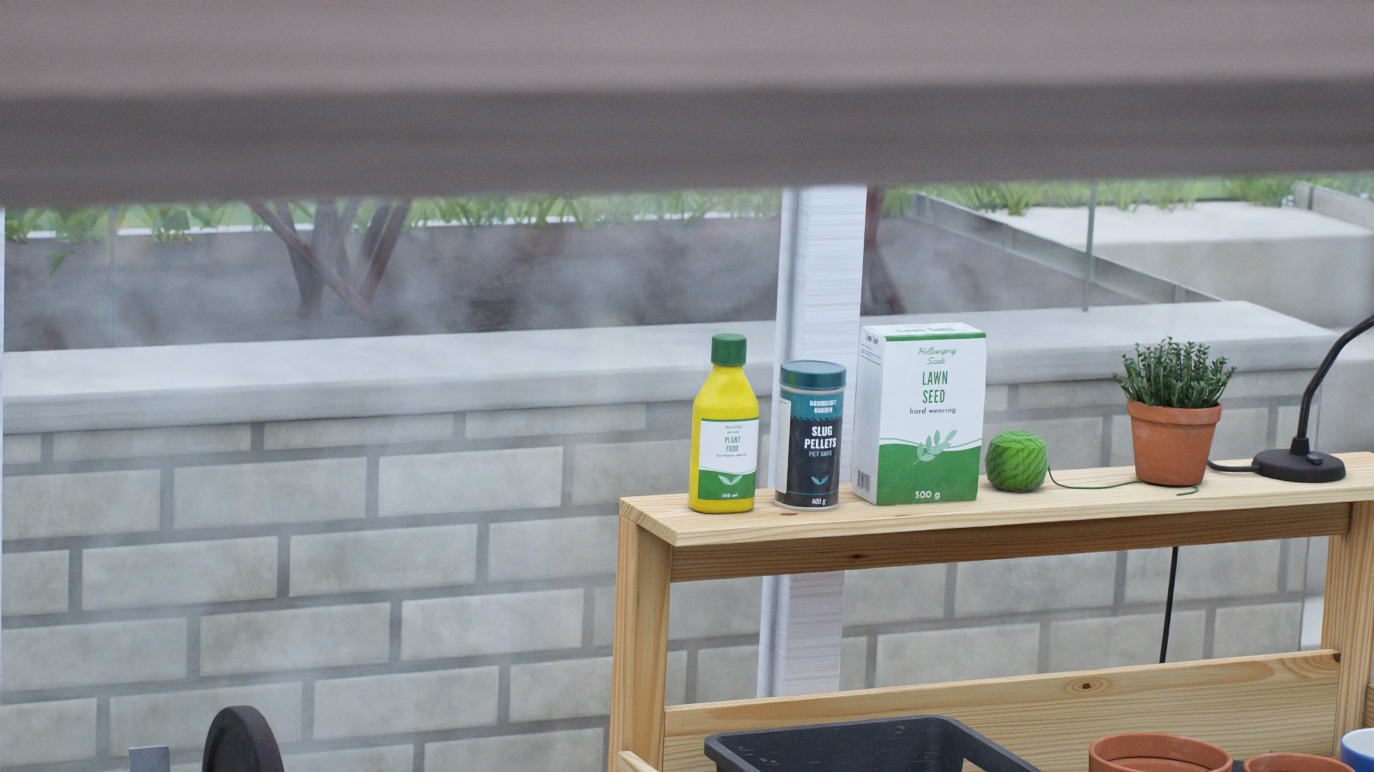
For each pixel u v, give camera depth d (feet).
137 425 18.094
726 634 19.677
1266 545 20.936
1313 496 14.131
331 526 18.661
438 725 19.113
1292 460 14.284
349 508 18.673
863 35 3.594
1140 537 14.291
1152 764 13.496
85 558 18.175
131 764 12.511
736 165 4.228
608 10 3.482
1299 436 14.337
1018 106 4.358
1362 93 4.545
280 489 18.505
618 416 19.166
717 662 19.687
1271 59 3.783
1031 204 25.209
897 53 3.612
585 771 19.506
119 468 18.155
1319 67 3.808
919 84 3.633
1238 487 14.094
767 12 3.548
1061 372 20.108
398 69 3.411
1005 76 3.665
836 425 13.418
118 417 18.038
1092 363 20.174
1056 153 4.391
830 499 13.464
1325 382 24.285
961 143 4.338
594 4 3.476
